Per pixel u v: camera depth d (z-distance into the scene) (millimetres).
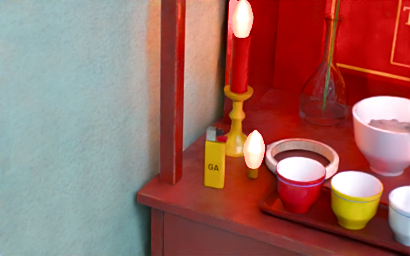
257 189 984
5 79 709
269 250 927
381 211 934
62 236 858
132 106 929
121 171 942
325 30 1166
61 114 801
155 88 969
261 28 1144
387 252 877
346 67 1175
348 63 1171
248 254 944
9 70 711
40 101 764
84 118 841
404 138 963
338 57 1174
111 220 949
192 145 1077
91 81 836
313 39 1181
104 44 842
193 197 963
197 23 1031
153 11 920
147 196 965
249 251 941
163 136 960
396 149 974
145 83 944
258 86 1189
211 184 982
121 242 985
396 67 1140
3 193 746
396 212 863
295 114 1168
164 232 990
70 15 774
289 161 948
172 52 905
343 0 1135
